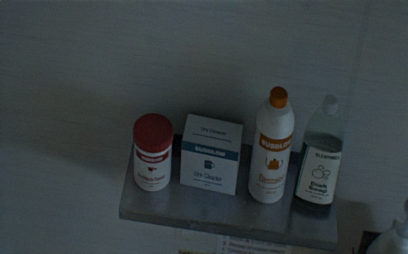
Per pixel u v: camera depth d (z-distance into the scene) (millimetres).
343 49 1516
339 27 1488
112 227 1896
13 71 1647
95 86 1645
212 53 1560
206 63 1576
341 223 1796
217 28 1524
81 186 1826
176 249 1914
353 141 1649
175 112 1661
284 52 1538
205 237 1877
